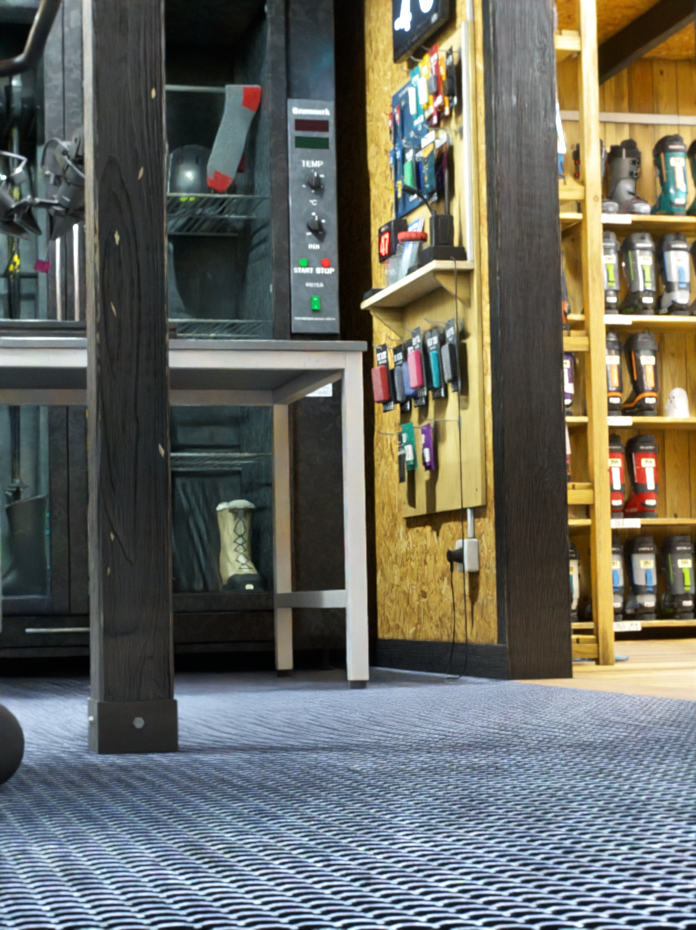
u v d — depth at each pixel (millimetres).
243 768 2381
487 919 1230
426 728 3059
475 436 4905
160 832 1732
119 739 2651
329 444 5670
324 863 1508
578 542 8764
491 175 4809
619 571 8428
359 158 6037
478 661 4915
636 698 3790
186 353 4383
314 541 5639
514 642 4714
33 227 4665
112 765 2476
